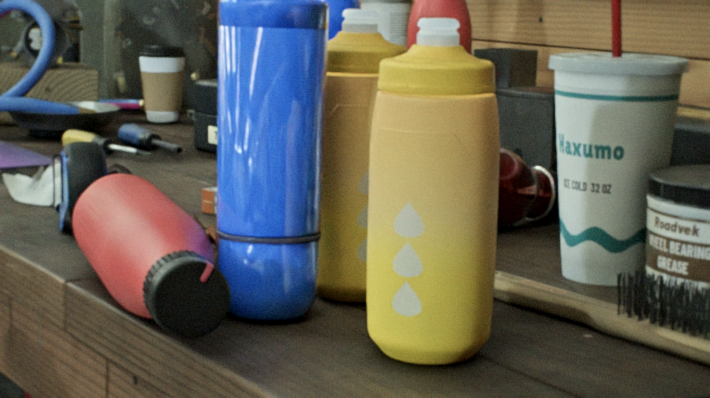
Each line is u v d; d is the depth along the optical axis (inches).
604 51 58.41
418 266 28.74
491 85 28.91
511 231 45.27
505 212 44.11
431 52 28.75
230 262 32.43
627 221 37.08
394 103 28.60
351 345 31.05
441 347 29.08
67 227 42.82
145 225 31.78
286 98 31.62
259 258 32.09
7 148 62.17
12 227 44.05
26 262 39.29
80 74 72.40
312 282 32.85
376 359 29.97
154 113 73.89
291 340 31.36
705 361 29.89
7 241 41.81
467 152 28.42
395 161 28.63
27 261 39.27
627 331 31.68
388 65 28.78
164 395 33.79
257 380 28.25
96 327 34.99
